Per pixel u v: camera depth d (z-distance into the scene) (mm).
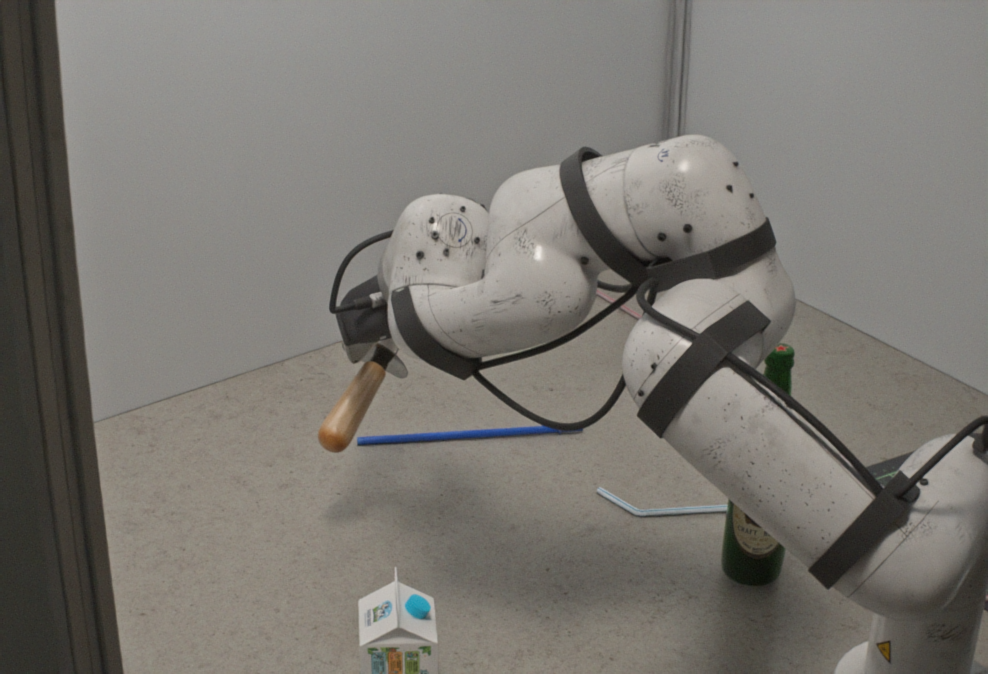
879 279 1916
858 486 1067
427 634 1306
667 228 1165
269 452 1710
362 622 1323
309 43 1745
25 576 617
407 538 1578
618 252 1191
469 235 1282
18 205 535
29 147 530
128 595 1489
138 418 1765
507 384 1840
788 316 1190
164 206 1711
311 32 1742
